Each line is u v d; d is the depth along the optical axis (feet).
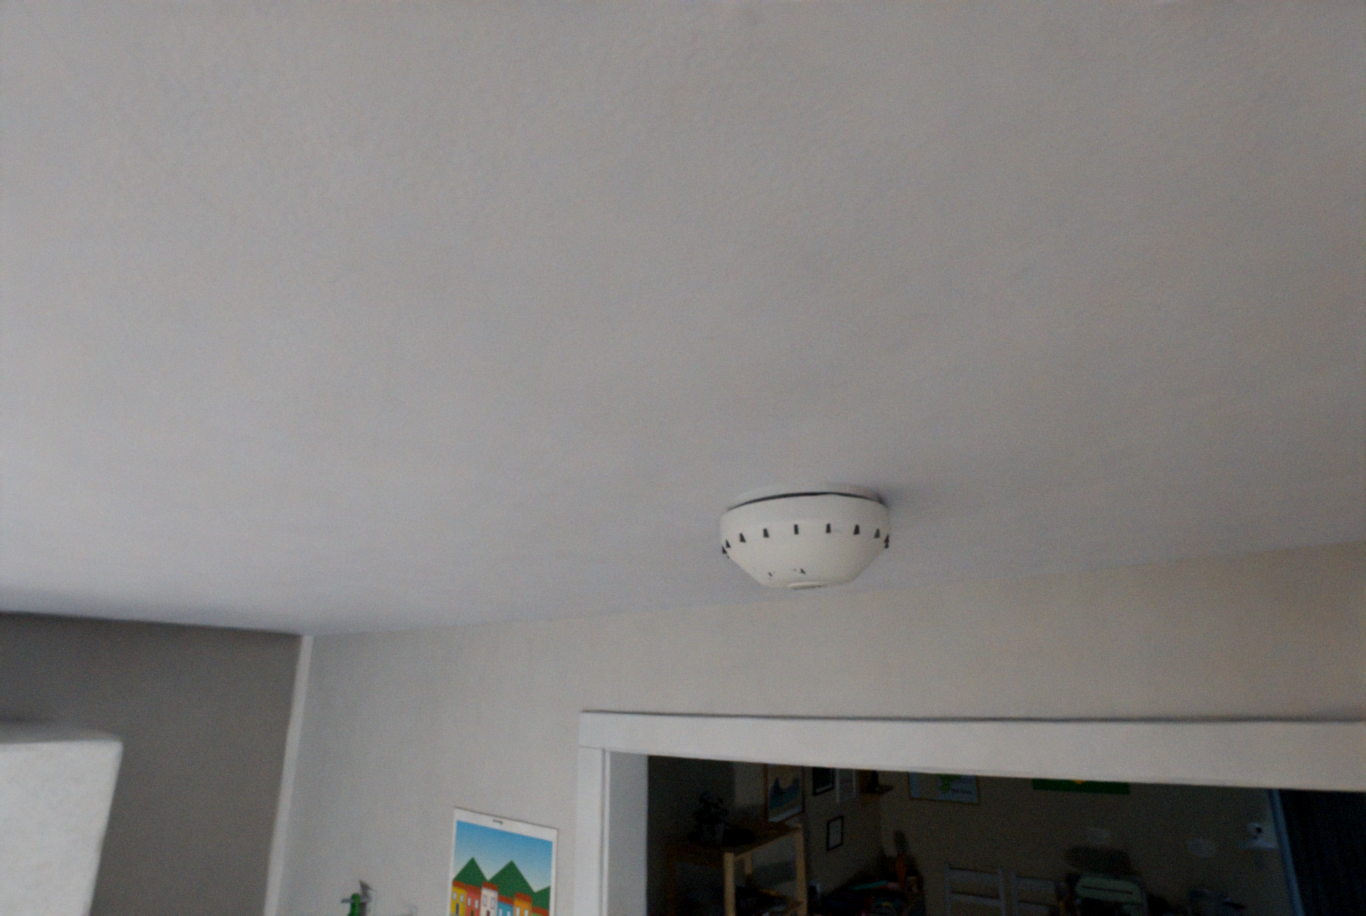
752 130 0.444
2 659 4.097
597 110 0.426
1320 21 0.354
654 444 1.046
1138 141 0.445
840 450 1.078
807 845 12.631
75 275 0.585
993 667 2.467
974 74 0.397
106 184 0.476
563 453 1.085
